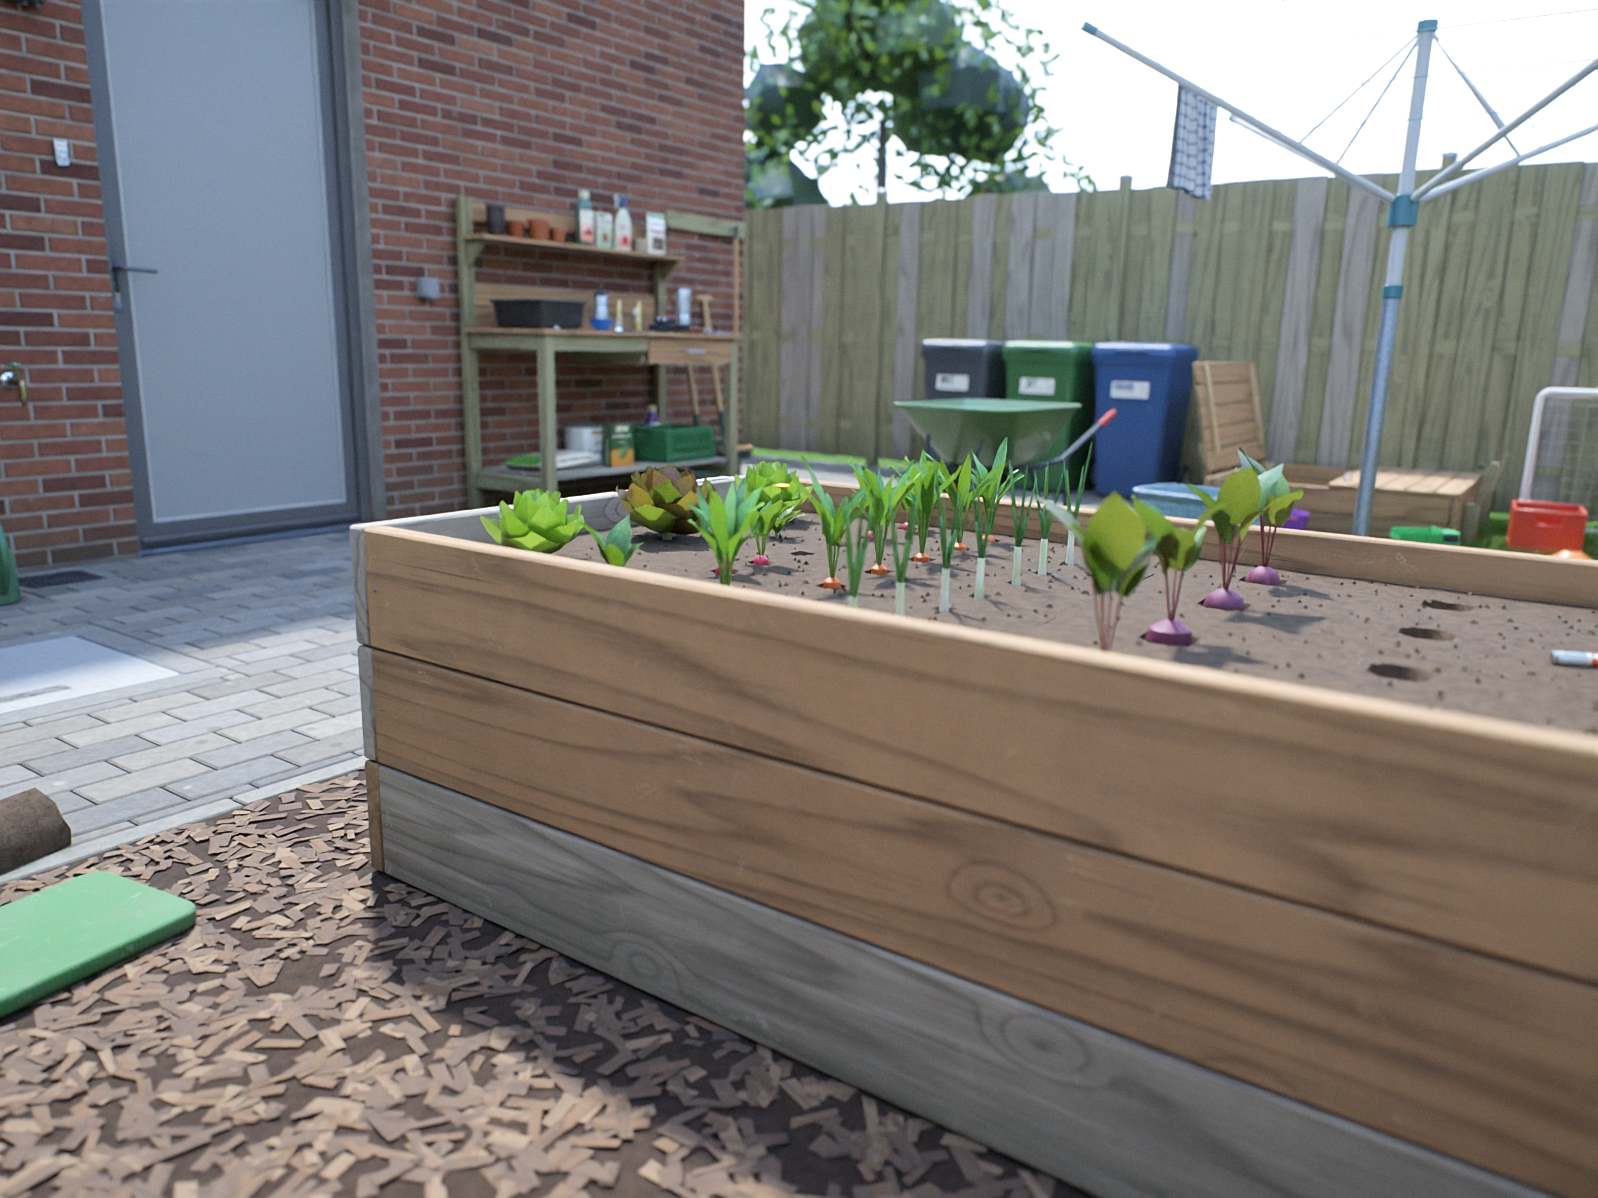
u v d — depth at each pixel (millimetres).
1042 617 1484
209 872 1811
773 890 1336
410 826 1746
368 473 5156
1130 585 1199
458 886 1700
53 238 3905
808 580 1697
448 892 1717
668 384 6542
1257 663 1292
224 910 1691
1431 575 1742
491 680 1587
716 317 6800
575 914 1553
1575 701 1173
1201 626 1455
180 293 4413
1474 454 5981
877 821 1232
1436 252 5914
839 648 1223
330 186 4834
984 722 1136
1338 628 1462
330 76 4764
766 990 1370
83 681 2776
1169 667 1037
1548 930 879
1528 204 5686
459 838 1678
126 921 1598
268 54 4556
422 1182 1161
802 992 1336
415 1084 1310
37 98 3811
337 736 2433
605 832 1490
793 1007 1349
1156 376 6321
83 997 1463
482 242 5140
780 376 8480
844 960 1291
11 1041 1370
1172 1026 1073
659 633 1374
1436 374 6037
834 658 1229
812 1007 1331
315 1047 1376
